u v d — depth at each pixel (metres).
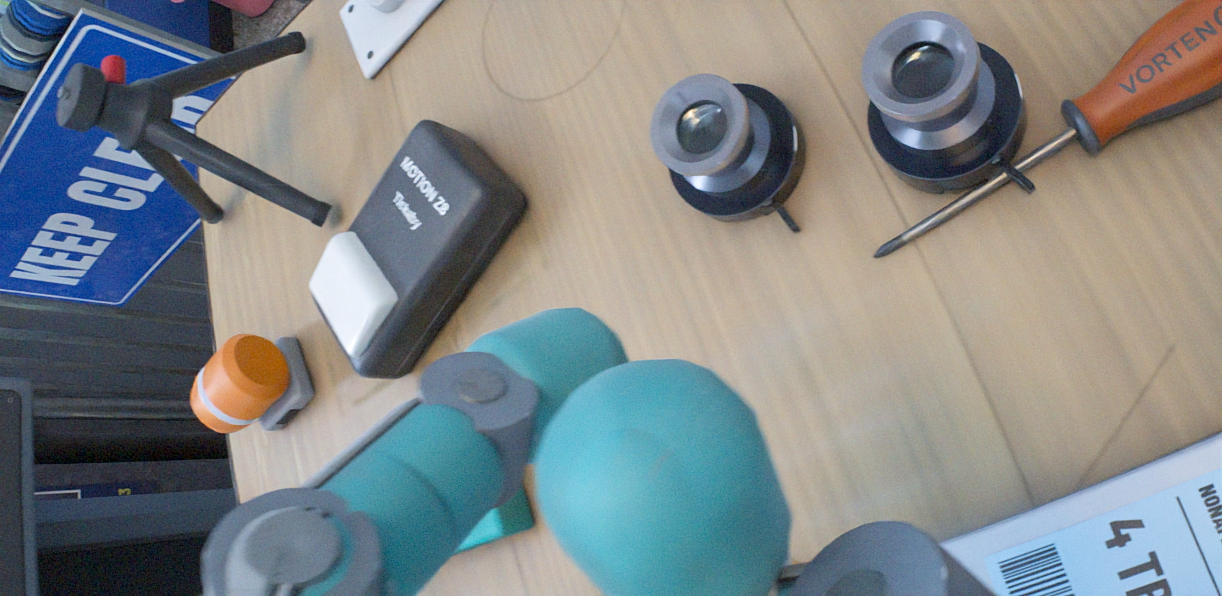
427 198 0.284
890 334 0.211
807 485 0.218
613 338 0.109
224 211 0.430
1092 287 0.182
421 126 0.294
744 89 0.236
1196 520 0.151
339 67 0.383
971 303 0.199
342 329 0.291
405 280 0.284
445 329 0.309
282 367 0.342
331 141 0.376
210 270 0.429
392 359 0.298
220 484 1.442
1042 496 0.181
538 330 0.104
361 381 0.334
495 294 0.297
